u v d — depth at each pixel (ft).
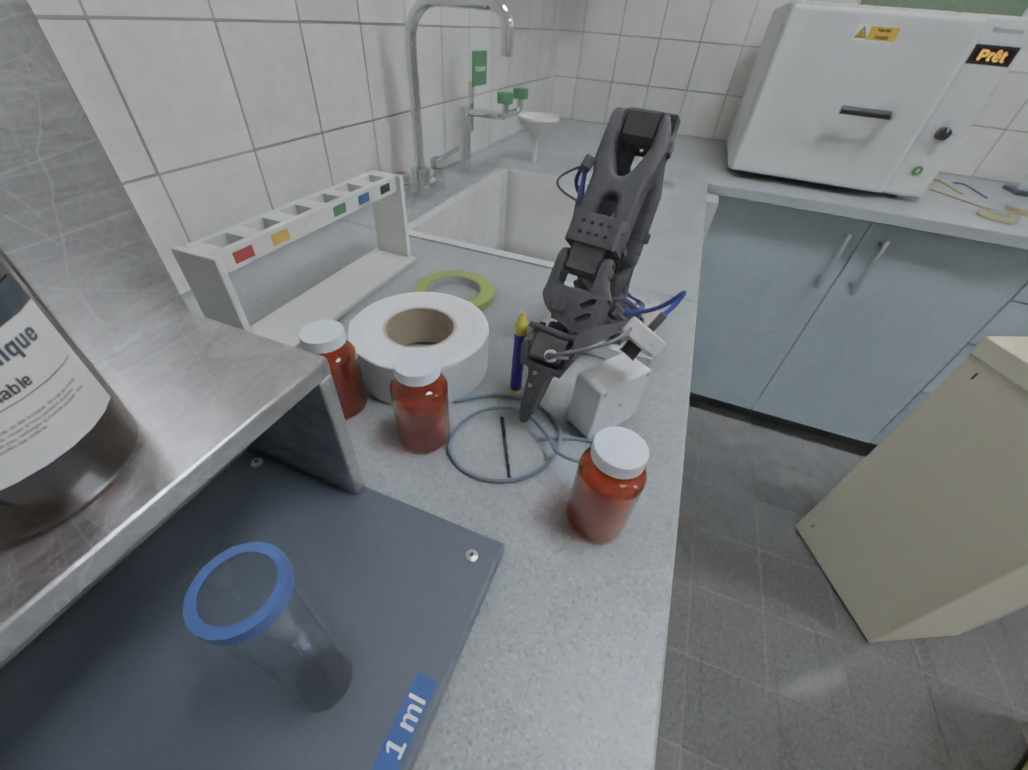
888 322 4.172
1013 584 2.843
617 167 1.335
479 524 1.130
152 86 1.567
